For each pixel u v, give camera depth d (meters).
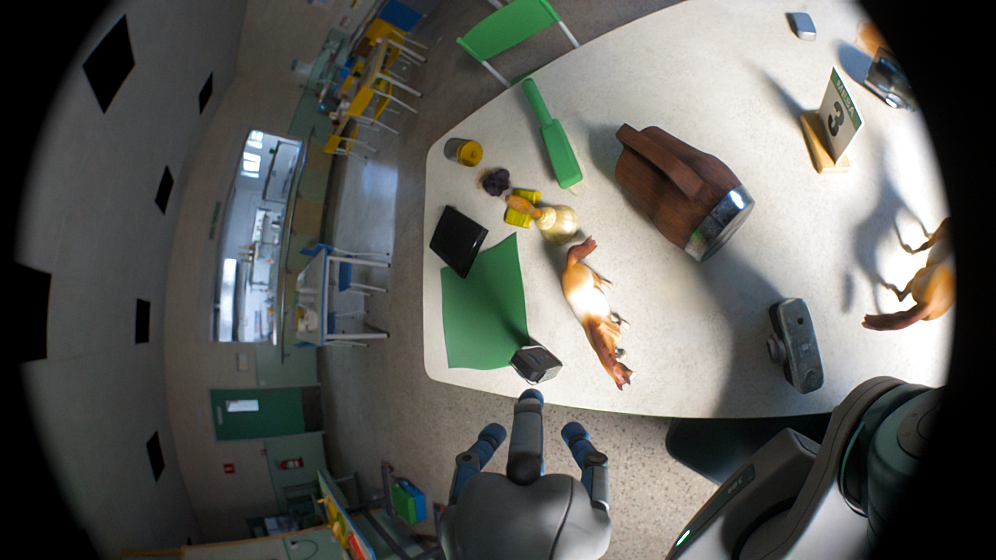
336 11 2.707
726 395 0.276
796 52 0.154
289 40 2.962
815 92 0.152
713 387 0.292
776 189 0.235
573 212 0.480
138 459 1.102
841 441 0.073
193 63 1.490
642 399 0.368
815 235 0.194
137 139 1.065
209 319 3.090
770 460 0.164
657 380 0.355
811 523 0.066
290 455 3.664
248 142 5.449
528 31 0.705
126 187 1.117
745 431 0.452
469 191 0.709
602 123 0.444
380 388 2.440
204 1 0.935
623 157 0.314
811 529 0.063
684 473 0.708
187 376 2.660
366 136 3.628
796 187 0.211
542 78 0.552
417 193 2.198
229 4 1.436
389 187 2.655
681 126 0.337
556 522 0.104
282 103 4.079
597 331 0.309
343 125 2.673
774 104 0.214
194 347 2.836
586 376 0.442
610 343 0.303
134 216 1.387
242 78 3.335
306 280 2.524
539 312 0.525
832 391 0.157
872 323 0.108
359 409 2.859
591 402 0.429
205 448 2.592
